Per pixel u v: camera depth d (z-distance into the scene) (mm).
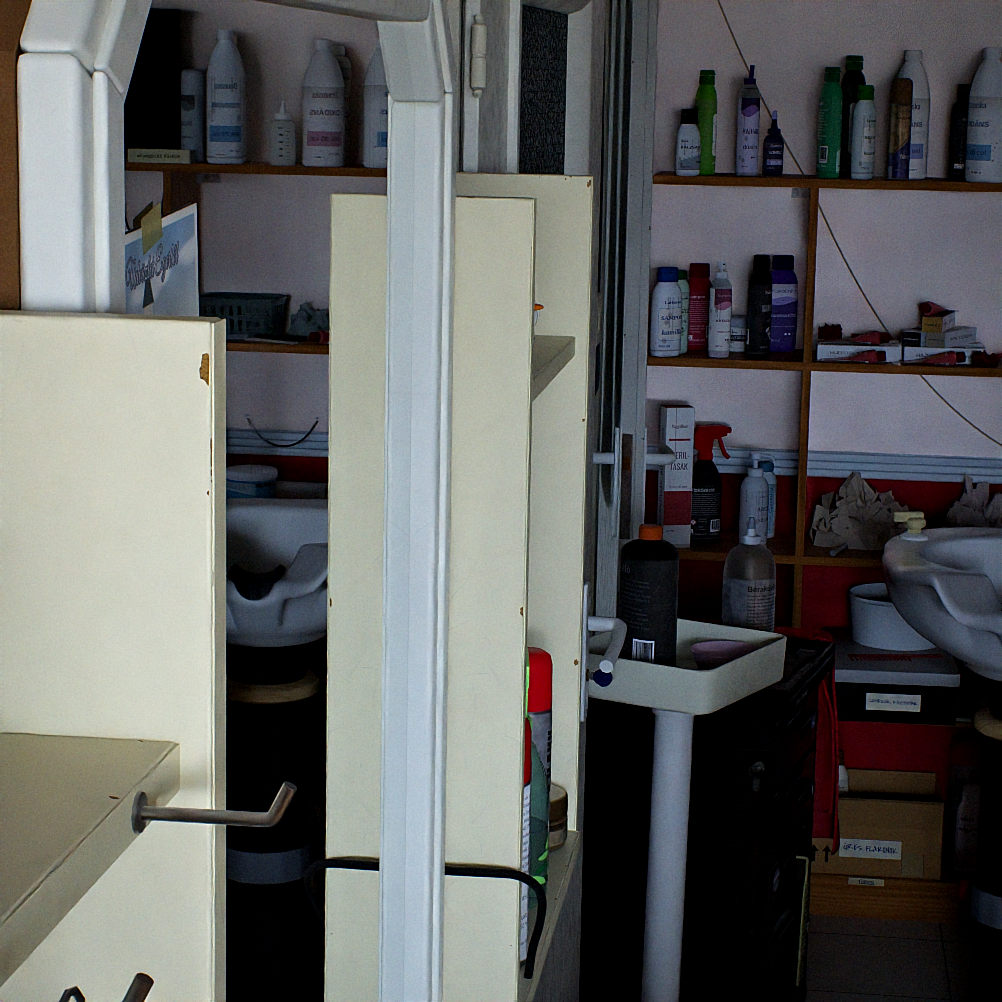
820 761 3968
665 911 3496
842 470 5190
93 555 820
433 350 1665
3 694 833
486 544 1761
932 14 5011
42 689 831
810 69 5062
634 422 4040
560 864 2174
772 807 3649
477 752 1789
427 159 1642
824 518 5068
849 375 5161
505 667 1775
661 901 3494
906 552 4254
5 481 819
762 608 3687
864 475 5182
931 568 4084
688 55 5090
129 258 957
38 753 809
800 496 4949
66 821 736
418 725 1712
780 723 3658
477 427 1747
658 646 3407
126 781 779
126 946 843
